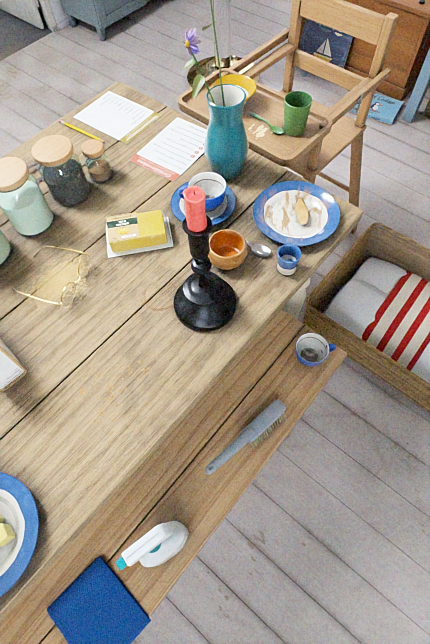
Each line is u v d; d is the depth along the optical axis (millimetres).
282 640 1198
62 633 844
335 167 2114
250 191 1023
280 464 1430
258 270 909
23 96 2500
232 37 2734
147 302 887
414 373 1494
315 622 1212
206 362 809
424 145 2173
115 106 1204
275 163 1068
